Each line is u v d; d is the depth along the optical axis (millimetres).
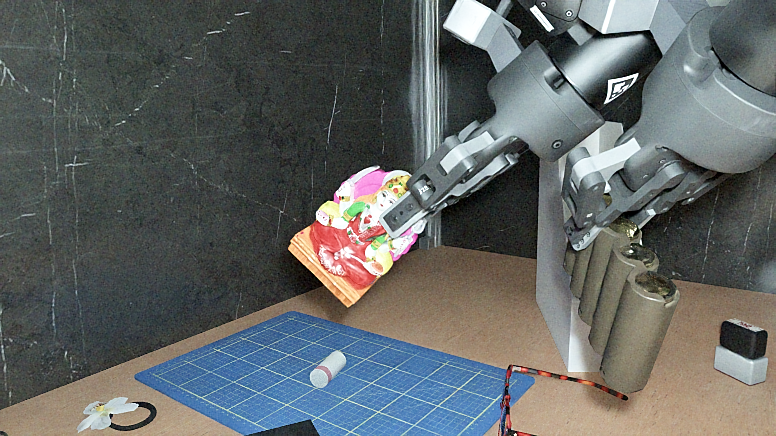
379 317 959
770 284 1012
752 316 912
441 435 607
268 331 901
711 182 358
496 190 1313
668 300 321
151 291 830
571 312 732
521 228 1292
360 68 1159
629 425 619
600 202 328
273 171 999
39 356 710
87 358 761
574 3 339
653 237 1123
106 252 770
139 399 701
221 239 923
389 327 915
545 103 365
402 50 1268
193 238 880
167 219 840
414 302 1027
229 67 902
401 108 1286
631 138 307
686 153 281
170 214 844
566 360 759
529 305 996
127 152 780
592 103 372
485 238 1352
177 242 858
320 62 1065
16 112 662
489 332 885
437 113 1360
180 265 866
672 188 352
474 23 369
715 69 254
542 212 949
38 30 671
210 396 700
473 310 980
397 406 669
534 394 693
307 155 1062
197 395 703
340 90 1117
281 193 1019
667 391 688
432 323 927
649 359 349
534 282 1121
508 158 425
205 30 860
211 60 874
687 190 342
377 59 1200
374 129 1215
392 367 769
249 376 751
